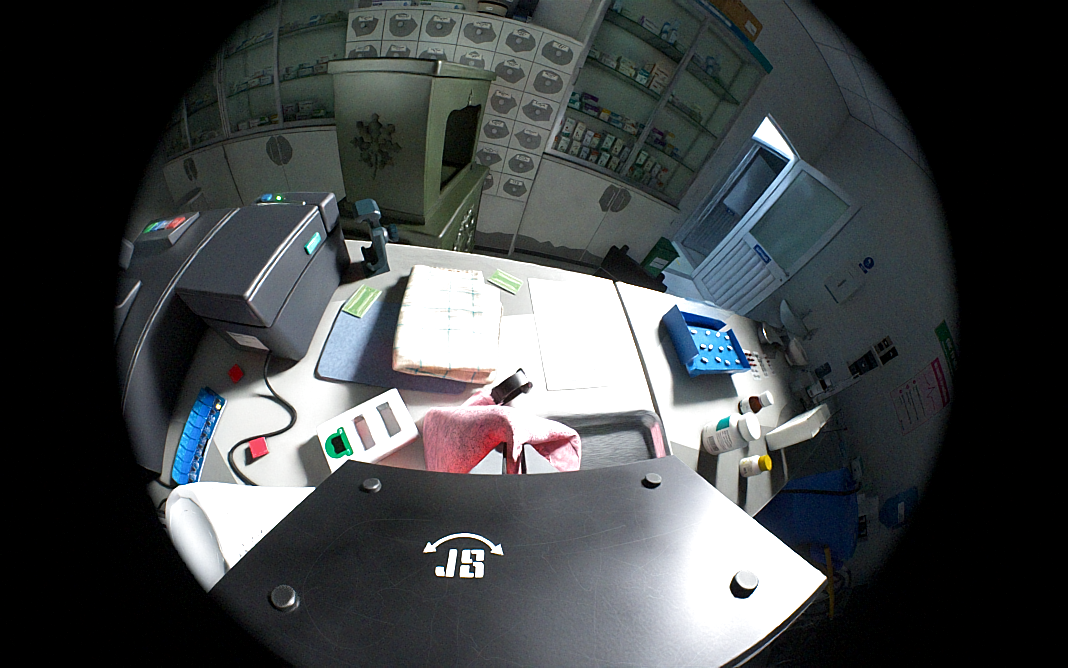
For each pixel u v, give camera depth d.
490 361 0.274
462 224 0.699
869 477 0.642
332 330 0.251
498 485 0.068
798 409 0.526
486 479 0.071
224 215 0.167
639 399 0.351
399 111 0.299
